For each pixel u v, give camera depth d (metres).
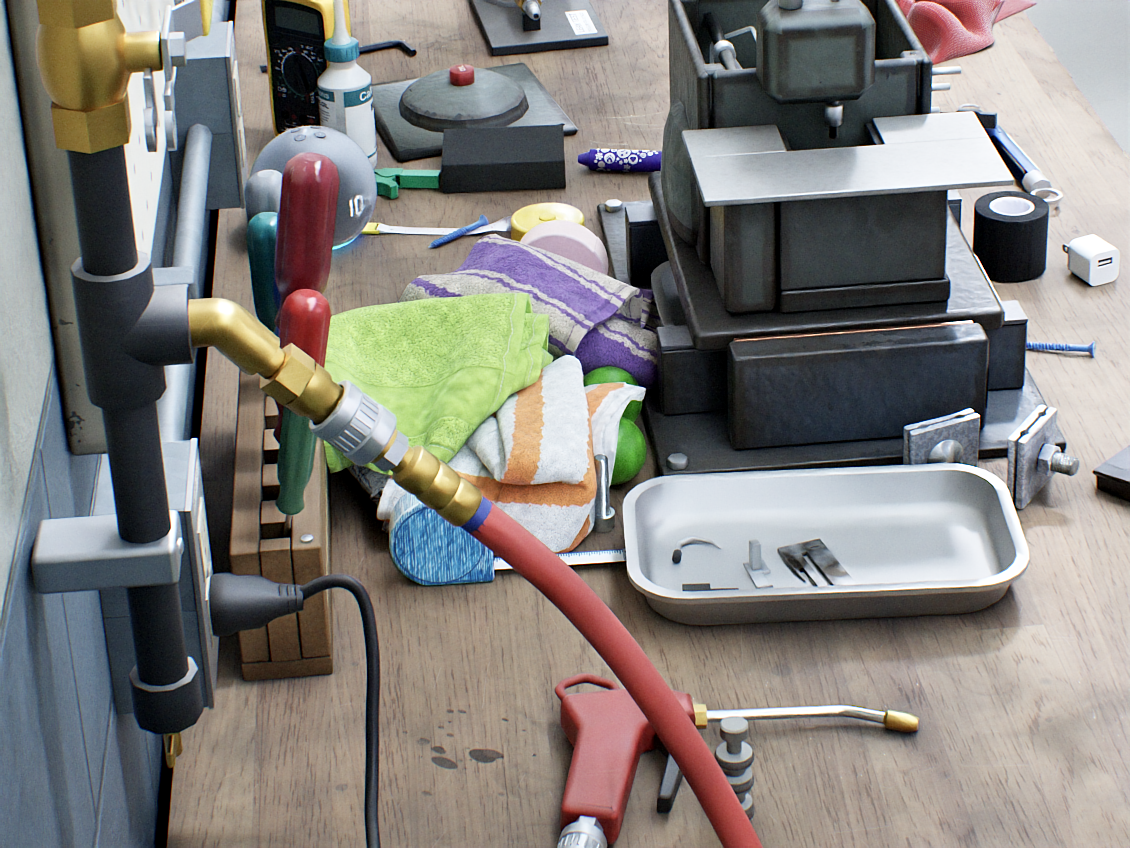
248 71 2.310
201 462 1.681
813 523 1.586
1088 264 1.870
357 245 1.974
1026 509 1.602
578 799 1.312
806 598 1.471
